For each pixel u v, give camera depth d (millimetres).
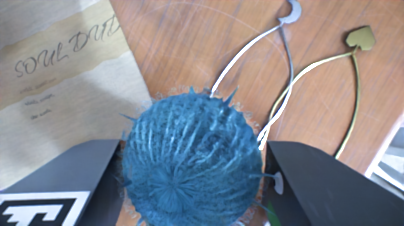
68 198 79
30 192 83
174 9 254
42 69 269
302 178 86
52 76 267
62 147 263
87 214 77
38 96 269
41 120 268
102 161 96
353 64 230
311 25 236
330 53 233
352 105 230
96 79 261
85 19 264
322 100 233
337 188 82
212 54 248
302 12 237
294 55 237
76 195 80
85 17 264
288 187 84
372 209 75
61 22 267
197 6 251
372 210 75
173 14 255
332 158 96
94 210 82
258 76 242
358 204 76
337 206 75
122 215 260
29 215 74
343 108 231
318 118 234
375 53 228
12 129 270
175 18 254
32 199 79
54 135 265
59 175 89
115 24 258
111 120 258
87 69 262
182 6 253
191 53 251
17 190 84
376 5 229
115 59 258
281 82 239
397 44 226
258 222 240
